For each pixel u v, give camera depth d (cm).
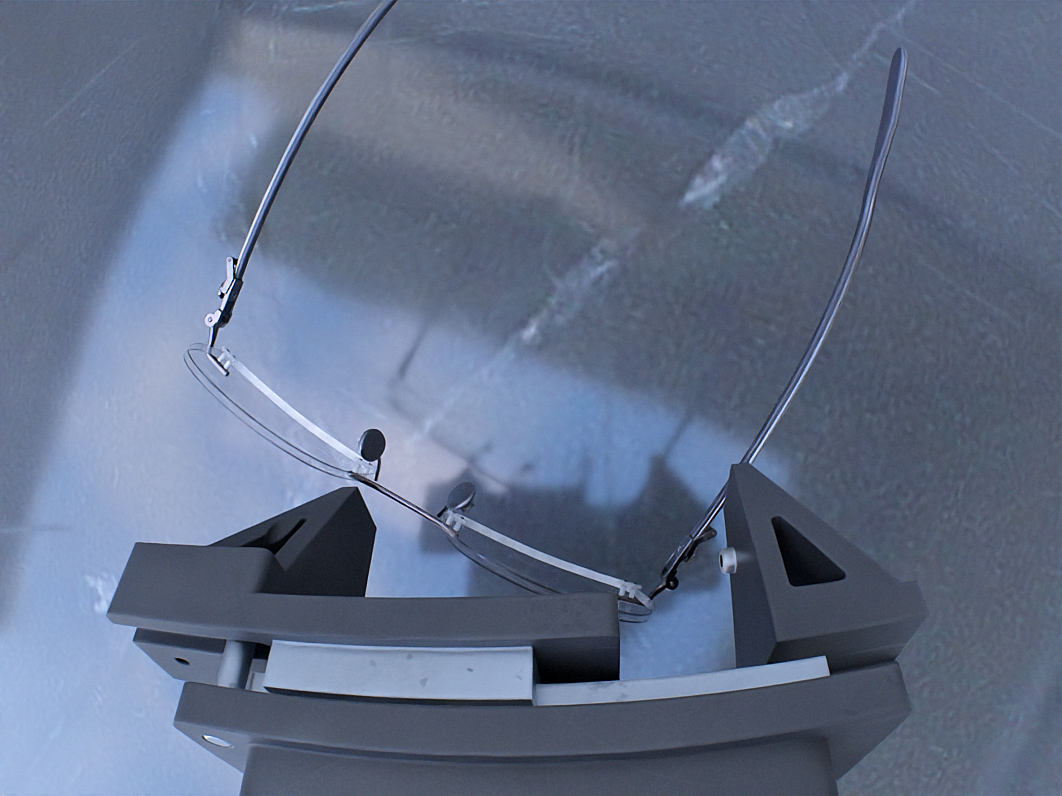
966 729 20.1
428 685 8.1
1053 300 21.3
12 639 22.9
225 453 22.9
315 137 23.8
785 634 10.3
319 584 11.6
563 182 22.9
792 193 22.4
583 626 8.3
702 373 22.0
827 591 10.8
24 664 22.7
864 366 21.7
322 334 23.0
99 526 23.0
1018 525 20.7
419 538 22.1
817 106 22.6
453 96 23.5
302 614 8.7
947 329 21.6
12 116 25.4
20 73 25.6
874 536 21.1
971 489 21.0
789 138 22.6
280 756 7.3
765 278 22.2
